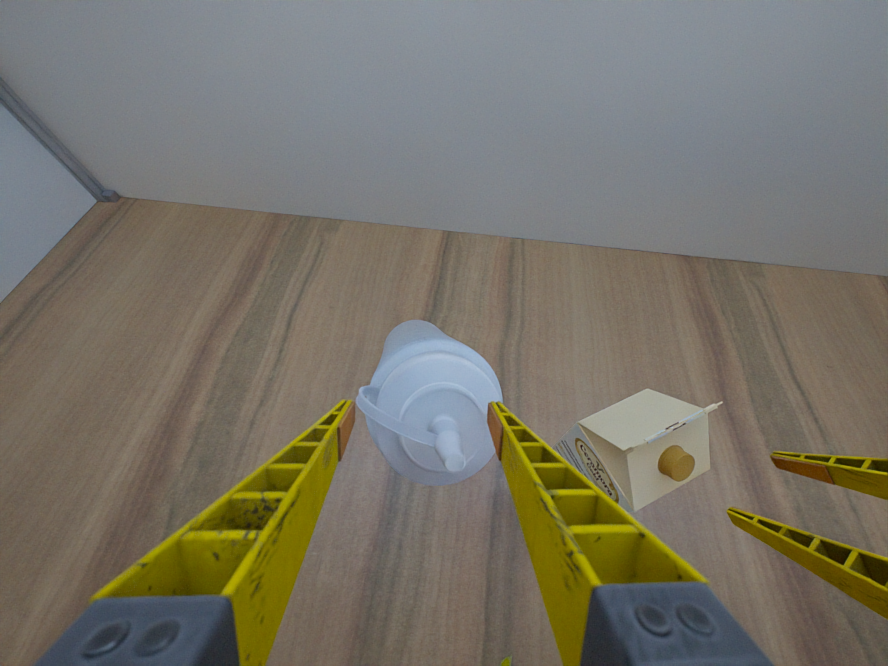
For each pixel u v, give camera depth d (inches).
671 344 22.45
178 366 21.41
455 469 4.71
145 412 19.95
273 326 22.89
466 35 16.93
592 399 20.55
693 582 2.31
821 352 22.24
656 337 22.70
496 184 23.44
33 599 15.64
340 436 4.69
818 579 16.24
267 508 3.10
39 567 16.24
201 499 17.72
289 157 23.84
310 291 24.34
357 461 18.70
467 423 5.95
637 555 2.83
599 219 24.66
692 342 22.53
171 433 19.37
